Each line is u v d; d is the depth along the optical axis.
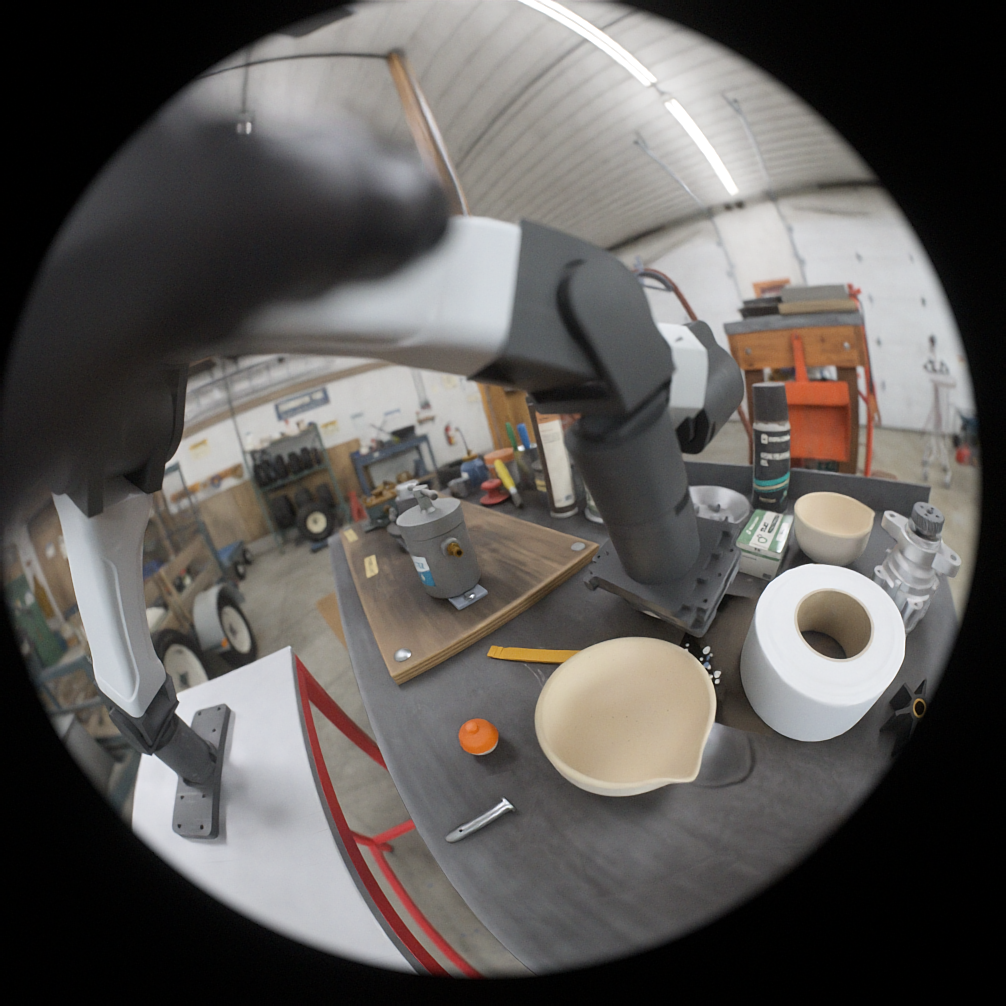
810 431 0.640
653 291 4.084
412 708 0.229
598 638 0.263
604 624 0.279
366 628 0.370
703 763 0.103
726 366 0.126
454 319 0.084
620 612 0.287
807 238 1.404
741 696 0.134
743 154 0.994
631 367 0.094
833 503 0.205
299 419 3.920
